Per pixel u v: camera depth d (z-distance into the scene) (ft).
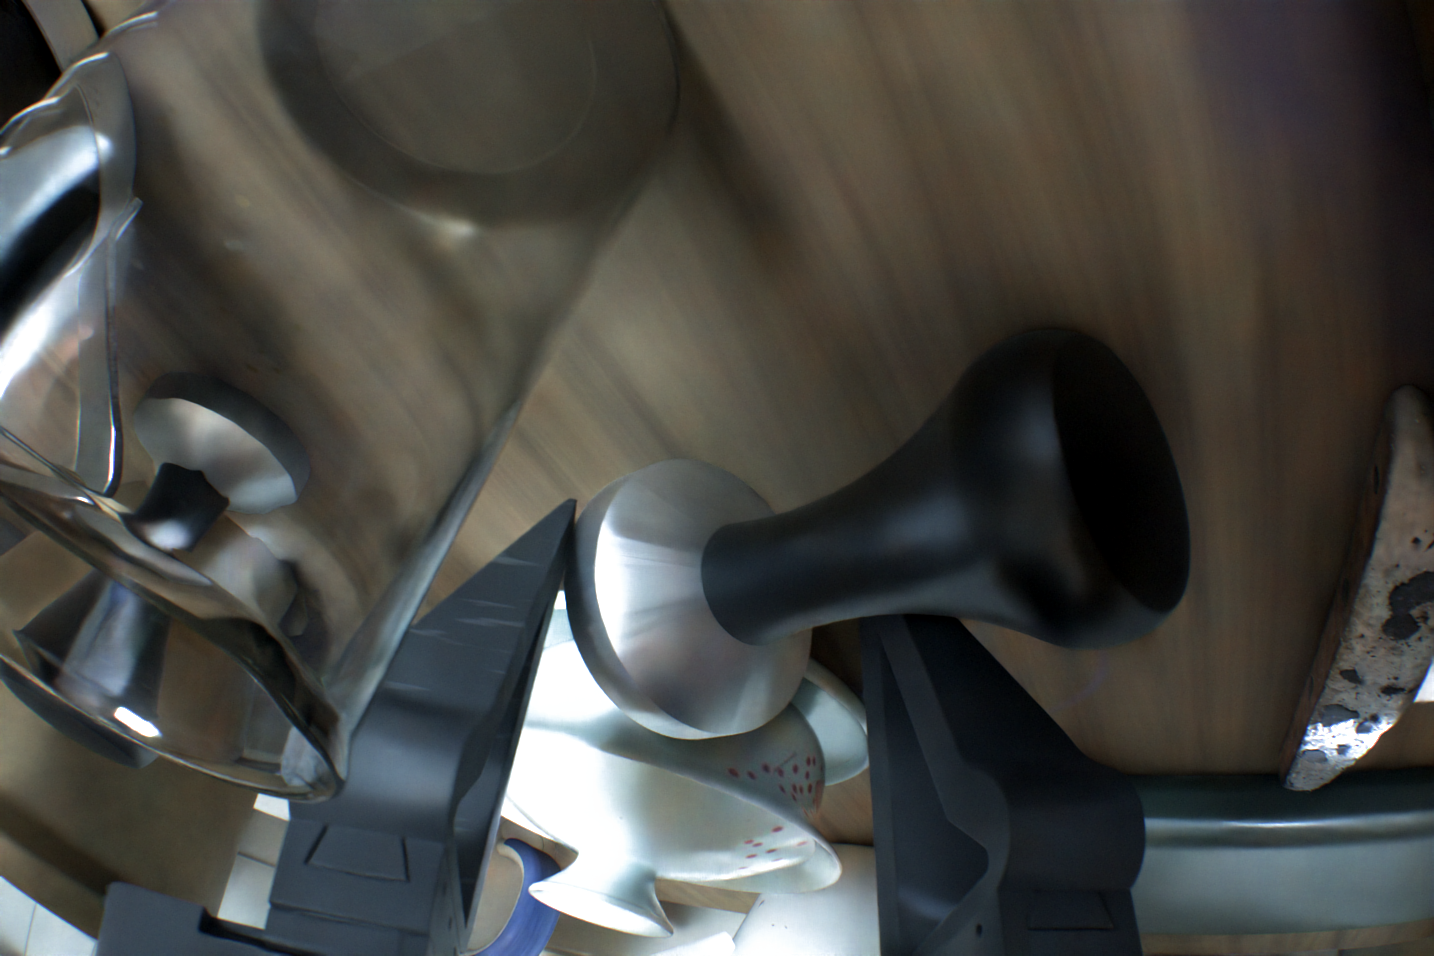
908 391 0.539
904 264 0.470
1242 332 0.441
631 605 0.539
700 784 0.689
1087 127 0.383
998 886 0.397
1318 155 0.355
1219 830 0.762
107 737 0.599
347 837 0.370
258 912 2.205
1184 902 0.899
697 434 0.618
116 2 0.434
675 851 0.729
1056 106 0.380
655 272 0.517
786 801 0.704
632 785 0.695
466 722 0.402
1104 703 0.755
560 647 0.772
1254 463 0.506
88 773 0.735
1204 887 0.851
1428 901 0.798
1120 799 0.408
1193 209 0.398
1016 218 0.431
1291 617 0.604
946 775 0.462
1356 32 0.303
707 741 0.701
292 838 0.364
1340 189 0.363
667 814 0.703
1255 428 0.487
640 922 0.772
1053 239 0.434
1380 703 0.570
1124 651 0.687
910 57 0.381
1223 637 0.642
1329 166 0.357
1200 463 0.519
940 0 0.356
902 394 0.542
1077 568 0.387
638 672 0.536
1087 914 0.393
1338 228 0.379
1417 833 0.675
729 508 0.596
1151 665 0.693
